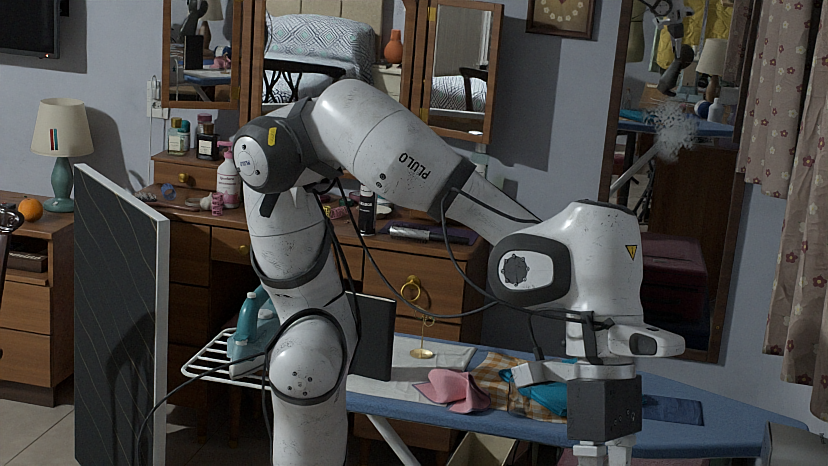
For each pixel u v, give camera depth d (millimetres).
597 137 3660
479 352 2376
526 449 3454
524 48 3642
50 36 3862
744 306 3691
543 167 3722
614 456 1402
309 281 1685
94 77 3983
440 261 3398
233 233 3520
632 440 1402
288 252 1671
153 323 2978
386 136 1470
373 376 2203
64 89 4019
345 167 1527
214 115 3922
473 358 2343
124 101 3981
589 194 3711
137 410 3130
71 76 4001
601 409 1317
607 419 1318
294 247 1670
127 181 4053
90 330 3385
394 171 1466
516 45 3645
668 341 1311
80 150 3877
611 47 3583
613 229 1340
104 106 4002
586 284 1345
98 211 3236
